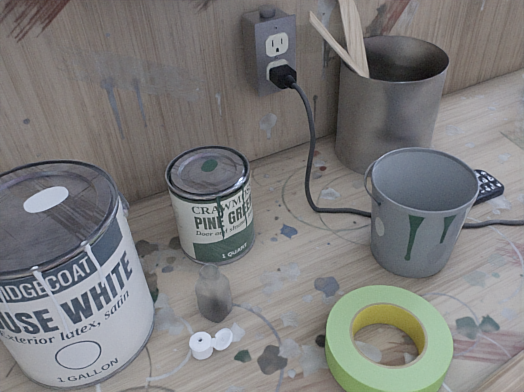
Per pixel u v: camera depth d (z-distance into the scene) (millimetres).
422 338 529
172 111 707
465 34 888
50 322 458
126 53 628
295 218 722
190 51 666
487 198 720
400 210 550
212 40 671
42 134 640
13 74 582
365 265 646
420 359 500
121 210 492
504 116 894
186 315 602
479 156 809
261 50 658
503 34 935
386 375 489
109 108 661
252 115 776
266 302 610
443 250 589
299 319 588
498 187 729
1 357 572
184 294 627
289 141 844
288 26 656
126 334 531
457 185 615
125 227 500
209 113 737
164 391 529
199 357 552
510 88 968
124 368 550
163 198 773
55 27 573
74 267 435
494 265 634
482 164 792
